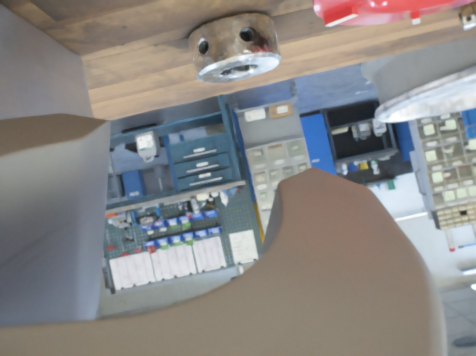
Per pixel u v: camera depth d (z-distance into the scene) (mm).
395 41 287
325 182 102
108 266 5225
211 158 4533
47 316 103
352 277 62
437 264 7852
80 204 101
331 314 55
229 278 11327
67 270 104
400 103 631
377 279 63
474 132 2910
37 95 144
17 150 80
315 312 54
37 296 97
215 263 5167
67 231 100
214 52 184
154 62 224
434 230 7873
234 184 4485
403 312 58
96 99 269
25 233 87
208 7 173
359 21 192
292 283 58
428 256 7865
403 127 7426
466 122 3002
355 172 7979
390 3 180
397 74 643
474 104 976
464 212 4911
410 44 304
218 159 4529
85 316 127
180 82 273
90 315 134
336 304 56
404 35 277
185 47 212
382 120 789
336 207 87
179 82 272
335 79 5174
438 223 4882
